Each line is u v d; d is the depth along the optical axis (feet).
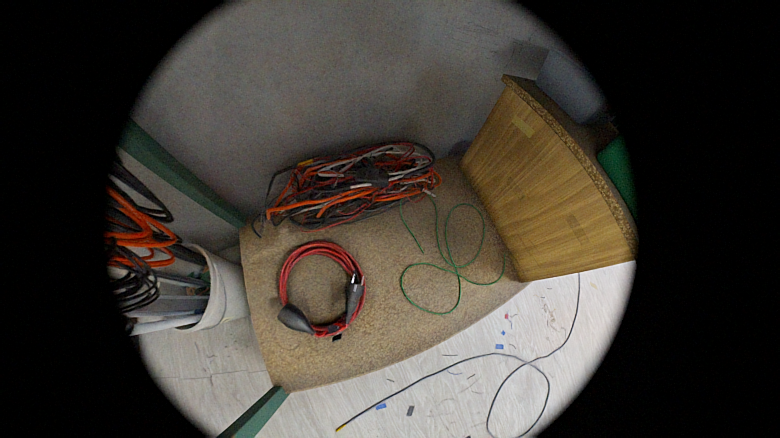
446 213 1.496
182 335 1.471
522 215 1.128
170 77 0.403
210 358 1.423
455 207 1.522
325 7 0.454
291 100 0.817
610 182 0.511
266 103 0.768
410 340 1.120
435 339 1.121
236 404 1.247
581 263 0.715
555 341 1.560
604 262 0.569
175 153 0.704
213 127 0.724
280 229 1.399
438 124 1.388
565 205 0.767
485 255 1.363
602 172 0.531
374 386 1.472
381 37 0.644
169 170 0.626
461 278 1.291
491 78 1.007
